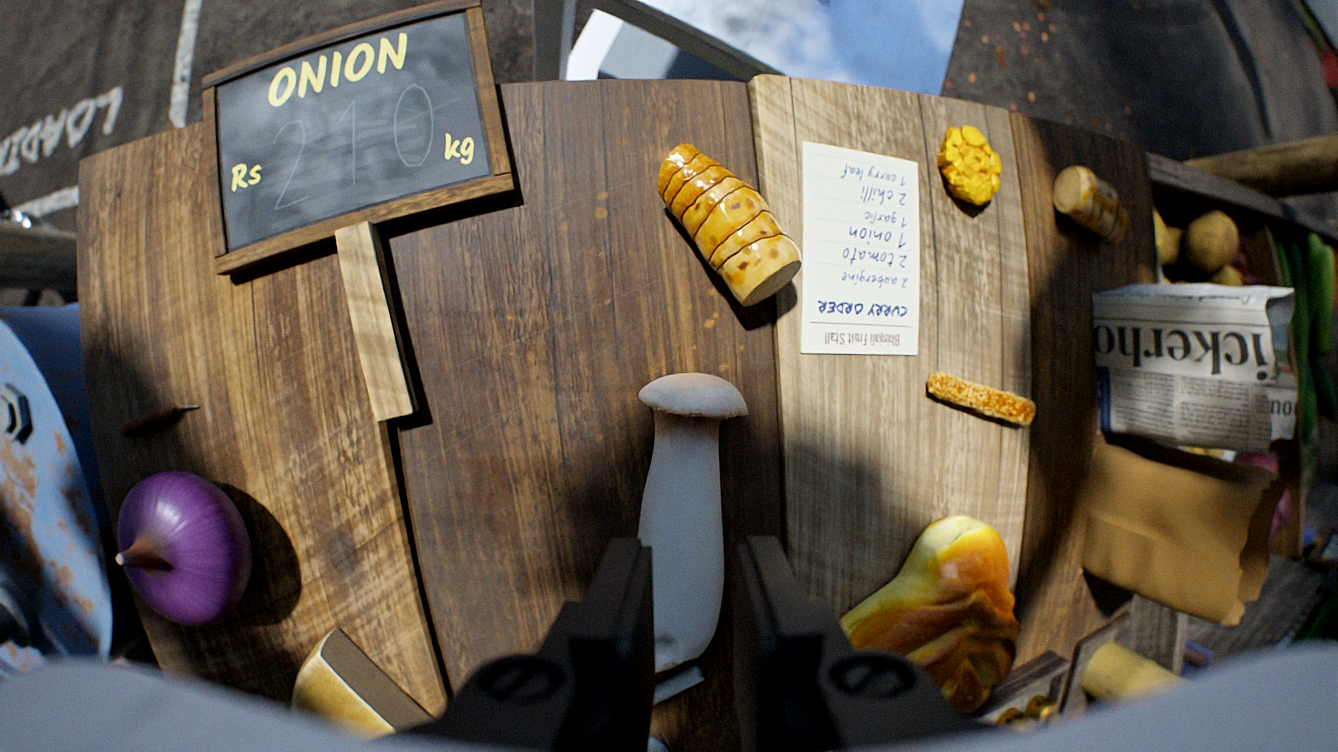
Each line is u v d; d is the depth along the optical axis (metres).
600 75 0.726
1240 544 0.207
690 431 0.222
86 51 0.716
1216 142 1.577
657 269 0.251
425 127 0.215
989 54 1.228
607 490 0.254
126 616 0.266
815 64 0.458
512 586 0.248
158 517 0.165
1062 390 0.318
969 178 0.269
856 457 0.283
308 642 0.226
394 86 0.211
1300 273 0.482
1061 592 0.339
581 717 0.051
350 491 0.227
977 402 0.283
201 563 0.171
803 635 0.055
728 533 0.270
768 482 0.272
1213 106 1.571
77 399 0.251
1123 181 0.324
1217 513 0.226
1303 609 0.355
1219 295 0.225
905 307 0.280
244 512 0.215
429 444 0.234
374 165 0.211
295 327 0.216
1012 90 1.253
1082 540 0.339
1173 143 1.473
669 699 0.271
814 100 0.261
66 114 0.724
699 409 0.213
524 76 0.986
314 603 0.226
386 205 0.212
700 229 0.230
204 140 0.189
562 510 0.250
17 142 0.682
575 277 0.243
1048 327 0.310
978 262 0.292
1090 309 0.320
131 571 0.160
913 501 0.295
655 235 0.250
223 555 0.179
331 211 0.208
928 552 0.277
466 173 0.221
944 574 0.264
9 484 0.222
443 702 0.244
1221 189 0.395
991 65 1.232
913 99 0.275
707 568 0.225
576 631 0.057
